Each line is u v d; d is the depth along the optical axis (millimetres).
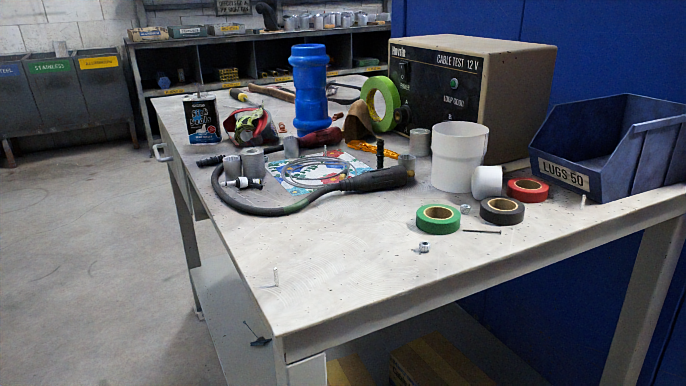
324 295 518
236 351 1348
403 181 778
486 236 628
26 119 3382
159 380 1536
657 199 718
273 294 522
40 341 1726
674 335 956
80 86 3410
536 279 1274
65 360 1632
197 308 1836
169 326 1785
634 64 912
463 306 1616
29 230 2555
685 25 817
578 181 727
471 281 588
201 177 859
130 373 1568
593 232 677
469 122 793
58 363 1620
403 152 956
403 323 1440
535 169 811
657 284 845
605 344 1113
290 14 4026
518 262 619
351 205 730
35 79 3248
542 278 1253
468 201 731
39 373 1579
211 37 3522
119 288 2025
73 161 3603
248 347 1362
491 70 771
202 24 4076
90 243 2401
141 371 1575
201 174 873
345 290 525
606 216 671
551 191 757
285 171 867
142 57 3868
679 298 929
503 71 784
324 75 1014
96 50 3770
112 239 2434
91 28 3713
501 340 1467
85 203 2867
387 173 768
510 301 1390
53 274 2142
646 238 843
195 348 1670
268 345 1367
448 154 738
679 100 852
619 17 919
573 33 1017
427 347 1190
